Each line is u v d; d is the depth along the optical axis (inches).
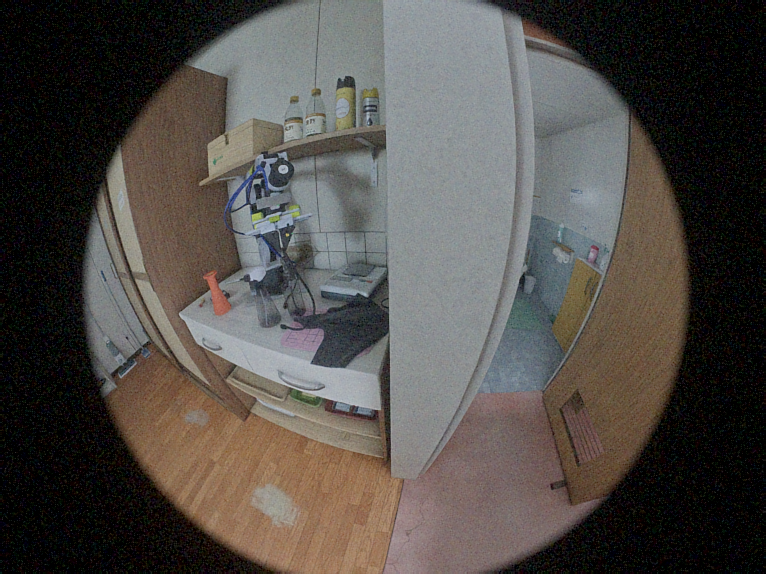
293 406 29.10
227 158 19.94
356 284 25.10
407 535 17.45
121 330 36.51
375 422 27.56
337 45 15.47
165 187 16.73
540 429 32.48
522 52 3.47
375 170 25.81
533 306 80.76
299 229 32.57
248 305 24.53
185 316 21.53
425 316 9.31
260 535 13.58
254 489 21.95
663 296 10.34
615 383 17.16
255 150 19.72
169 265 20.72
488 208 6.59
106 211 16.23
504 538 13.29
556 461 23.60
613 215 33.45
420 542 15.96
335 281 25.92
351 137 18.26
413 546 15.35
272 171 15.19
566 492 16.37
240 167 20.98
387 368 20.17
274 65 17.38
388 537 17.22
